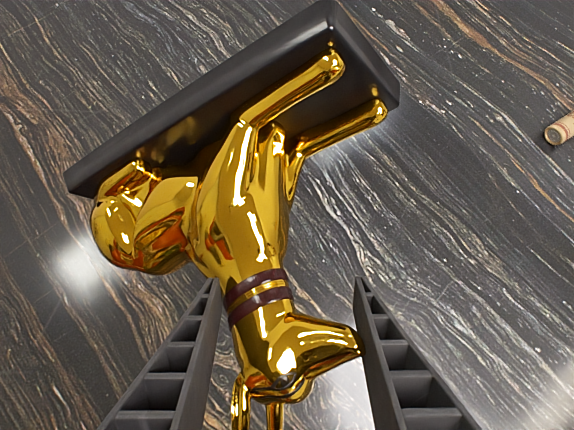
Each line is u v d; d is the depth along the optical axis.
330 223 0.497
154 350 0.454
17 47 0.585
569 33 0.581
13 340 0.459
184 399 0.104
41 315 0.467
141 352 0.454
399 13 0.595
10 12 0.605
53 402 0.439
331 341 0.136
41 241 0.495
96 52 0.580
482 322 0.459
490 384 0.439
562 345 0.451
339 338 0.135
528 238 0.489
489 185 0.510
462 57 0.570
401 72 0.564
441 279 0.475
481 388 0.438
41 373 0.448
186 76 0.566
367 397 0.437
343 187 0.512
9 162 0.528
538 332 0.455
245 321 0.151
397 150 0.527
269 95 0.150
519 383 0.439
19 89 0.563
